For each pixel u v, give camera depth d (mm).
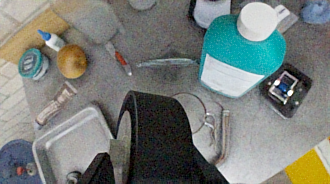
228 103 356
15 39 470
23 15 454
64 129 437
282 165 297
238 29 175
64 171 421
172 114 81
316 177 601
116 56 445
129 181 75
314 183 632
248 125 335
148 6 470
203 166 64
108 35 484
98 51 480
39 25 473
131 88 427
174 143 72
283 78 333
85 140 424
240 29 172
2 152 712
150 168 66
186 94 386
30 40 501
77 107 457
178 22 433
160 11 455
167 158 68
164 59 410
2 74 600
